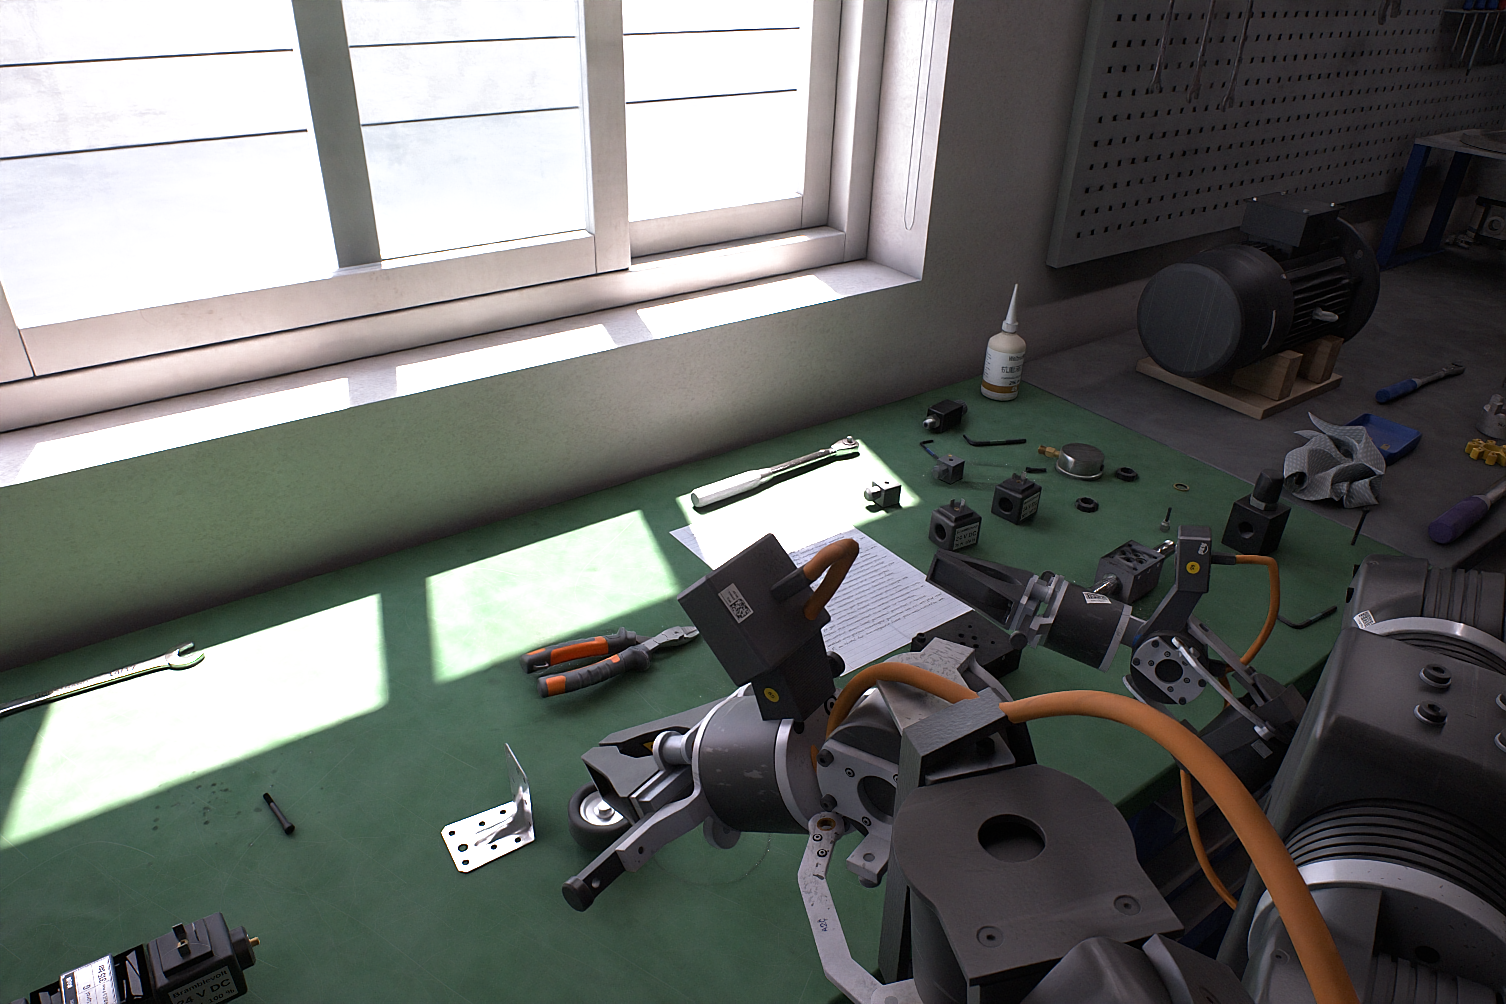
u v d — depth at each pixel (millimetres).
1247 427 1560
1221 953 456
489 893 779
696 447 1425
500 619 1083
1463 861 372
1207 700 998
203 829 823
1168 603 741
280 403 1104
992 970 230
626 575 1162
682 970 726
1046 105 1544
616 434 1332
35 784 858
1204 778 203
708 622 365
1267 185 1985
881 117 1523
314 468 1105
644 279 1405
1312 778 416
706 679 1007
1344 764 408
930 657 348
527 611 1097
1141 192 1745
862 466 1411
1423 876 361
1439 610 526
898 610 1116
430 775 884
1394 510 1344
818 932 316
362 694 973
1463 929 350
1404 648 452
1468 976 356
